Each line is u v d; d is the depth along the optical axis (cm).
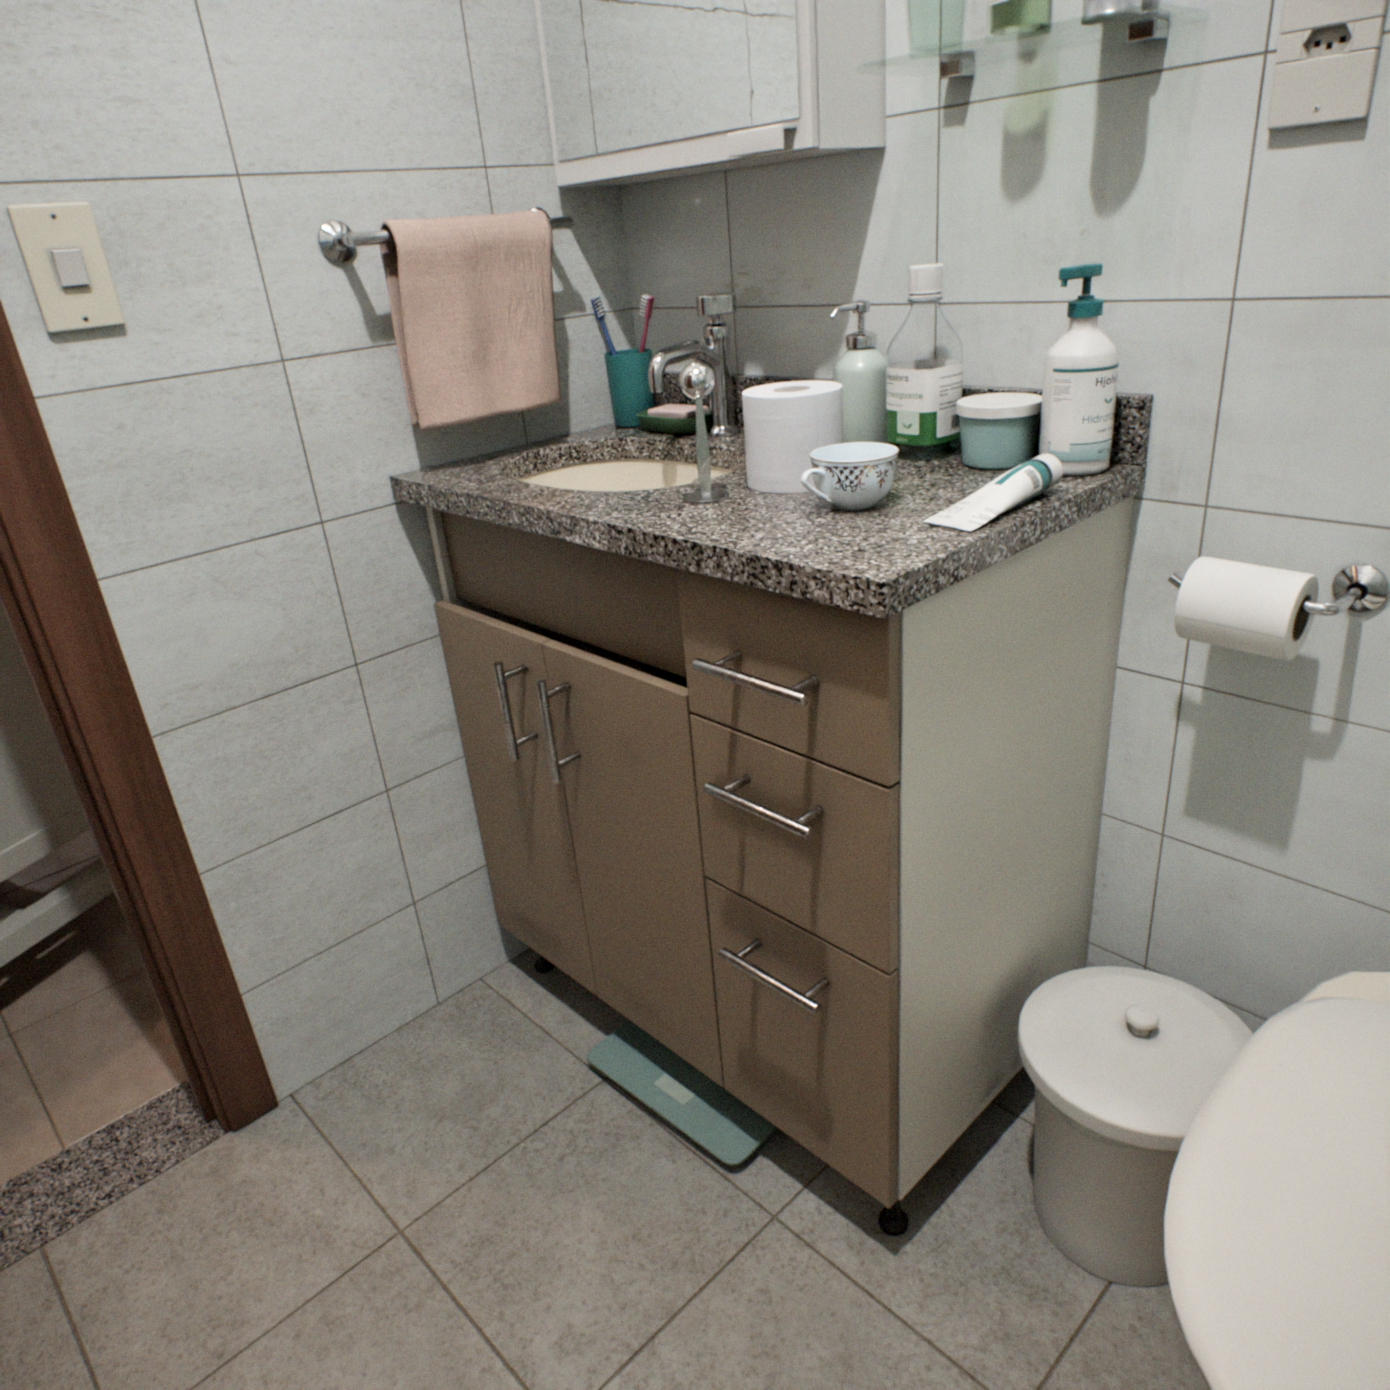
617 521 102.2
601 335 152.2
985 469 108.7
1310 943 111.6
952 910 103.2
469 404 129.4
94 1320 118.0
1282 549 99.7
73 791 172.9
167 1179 135.6
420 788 150.0
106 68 102.2
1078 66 98.0
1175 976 125.8
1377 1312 63.1
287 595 128.8
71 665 112.7
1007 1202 122.1
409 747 146.9
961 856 101.5
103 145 103.6
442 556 138.4
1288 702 104.4
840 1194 125.0
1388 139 83.1
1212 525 103.8
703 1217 123.7
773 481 106.7
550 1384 107.1
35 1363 113.9
